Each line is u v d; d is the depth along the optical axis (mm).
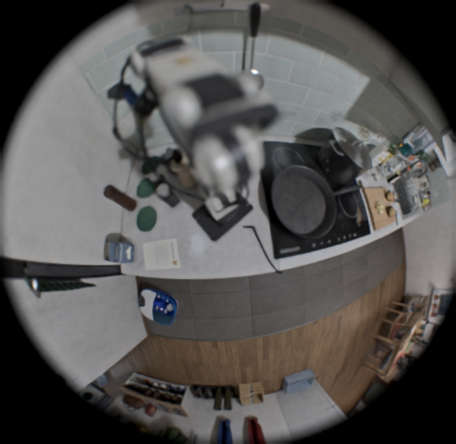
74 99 113
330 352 863
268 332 1057
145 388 474
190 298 1172
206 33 131
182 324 1077
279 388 707
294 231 439
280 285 1214
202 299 1173
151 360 854
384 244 1286
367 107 287
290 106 418
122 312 769
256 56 218
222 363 920
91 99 183
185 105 72
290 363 881
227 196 327
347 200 496
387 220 453
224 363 921
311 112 430
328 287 1178
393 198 442
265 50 193
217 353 971
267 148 558
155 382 648
